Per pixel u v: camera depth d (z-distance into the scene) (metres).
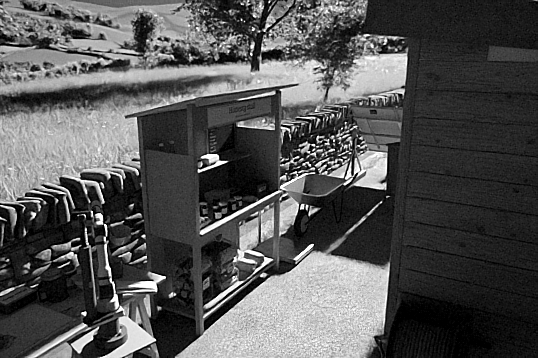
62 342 2.335
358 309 4.056
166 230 3.582
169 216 3.531
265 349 3.507
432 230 2.058
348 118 9.305
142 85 25.906
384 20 1.832
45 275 2.629
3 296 2.618
